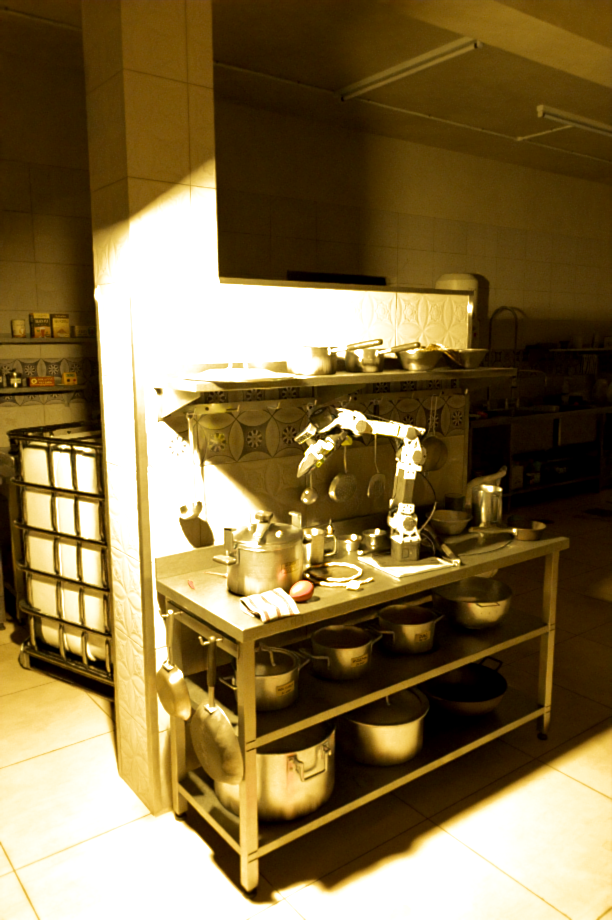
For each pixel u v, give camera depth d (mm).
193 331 2386
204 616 2146
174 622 2389
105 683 3509
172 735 2463
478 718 2882
